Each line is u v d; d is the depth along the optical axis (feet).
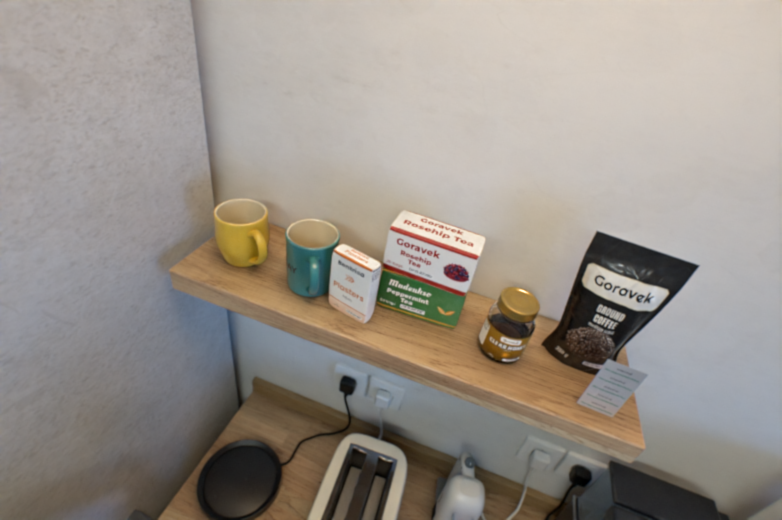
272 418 3.494
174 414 2.820
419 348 1.971
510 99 1.781
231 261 2.177
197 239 2.473
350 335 1.965
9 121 1.354
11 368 1.622
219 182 2.561
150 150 1.930
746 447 2.374
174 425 2.863
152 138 1.919
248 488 2.979
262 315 2.064
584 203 1.920
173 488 3.123
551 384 1.926
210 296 2.118
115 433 2.311
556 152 1.838
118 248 1.930
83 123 1.586
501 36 1.665
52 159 1.519
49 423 1.872
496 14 1.630
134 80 1.736
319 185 2.337
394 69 1.867
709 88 1.542
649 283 1.703
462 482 2.689
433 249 1.868
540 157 1.872
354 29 1.828
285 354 3.315
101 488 2.346
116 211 1.855
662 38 1.507
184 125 2.085
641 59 1.560
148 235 2.085
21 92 1.361
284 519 2.906
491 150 1.926
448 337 2.060
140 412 2.463
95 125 1.634
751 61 1.465
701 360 2.164
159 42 1.794
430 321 2.116
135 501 2.703
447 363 1.926
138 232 2.016
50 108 1.459
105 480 2.357
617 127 1.708
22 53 1.331
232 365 3.429
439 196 2.139
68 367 1.872
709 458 2.505
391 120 2.001
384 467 2.801
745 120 1.560
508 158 1.921
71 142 1.565
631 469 2.477
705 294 1.968
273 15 1.907
